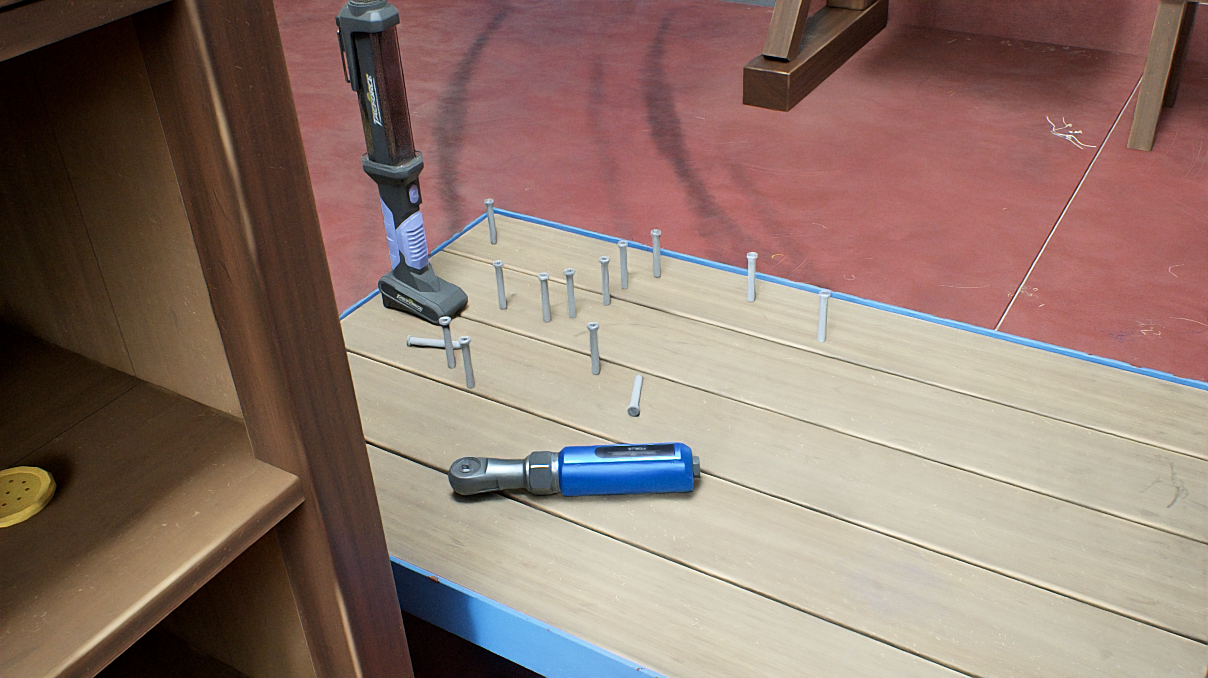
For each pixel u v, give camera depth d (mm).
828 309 1251
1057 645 849
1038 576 908
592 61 2545
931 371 1146
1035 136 2102
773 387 1136
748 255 1239
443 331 1165
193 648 979
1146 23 2381
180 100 570
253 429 694
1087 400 1094
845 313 1243
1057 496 986
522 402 1135
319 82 2516
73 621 602
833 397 1118
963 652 848
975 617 876
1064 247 1758
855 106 2260
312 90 2477
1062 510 969
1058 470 1012
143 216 688
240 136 573
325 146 2219
